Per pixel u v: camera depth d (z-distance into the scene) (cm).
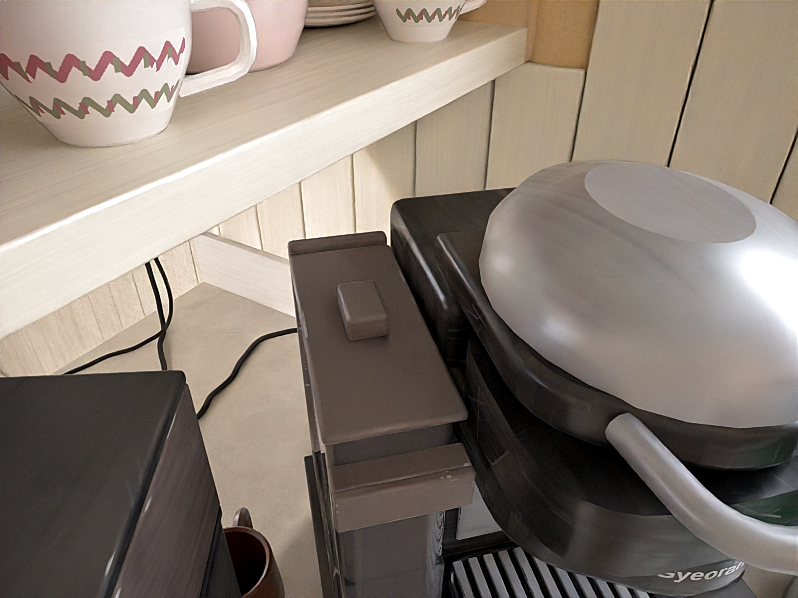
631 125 50.2
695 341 19.6
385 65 38.0
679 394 20.0
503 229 26.2
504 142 57.0
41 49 21.2
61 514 19.0
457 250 29.9
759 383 19.3
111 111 23.8
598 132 51.9
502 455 25.4
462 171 61.0
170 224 23.4
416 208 40.2
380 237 42.5
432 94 38.8
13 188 21.7
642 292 20.5
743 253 21.2
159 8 22.6
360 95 32.2
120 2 21.3
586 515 21.5
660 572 22.7
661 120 48.8
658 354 19.9
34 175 22.7
